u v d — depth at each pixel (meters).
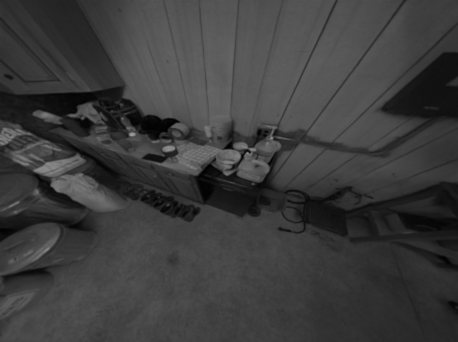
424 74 0.513
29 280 0.918
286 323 0.905
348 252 1.235
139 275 1.078
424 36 0.471
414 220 1.040
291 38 0.588
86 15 0.815
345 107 0.724
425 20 0.446
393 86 0.597
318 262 1.171
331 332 0.880
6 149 0.977
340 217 1.442
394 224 1.084
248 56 0.694
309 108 0.792
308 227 1.403
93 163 1.363
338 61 0.594
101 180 1.465
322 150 0.992
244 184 0.909
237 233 1.341
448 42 0.464
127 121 1.155
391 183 1.012
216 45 0.705
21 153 1.023
